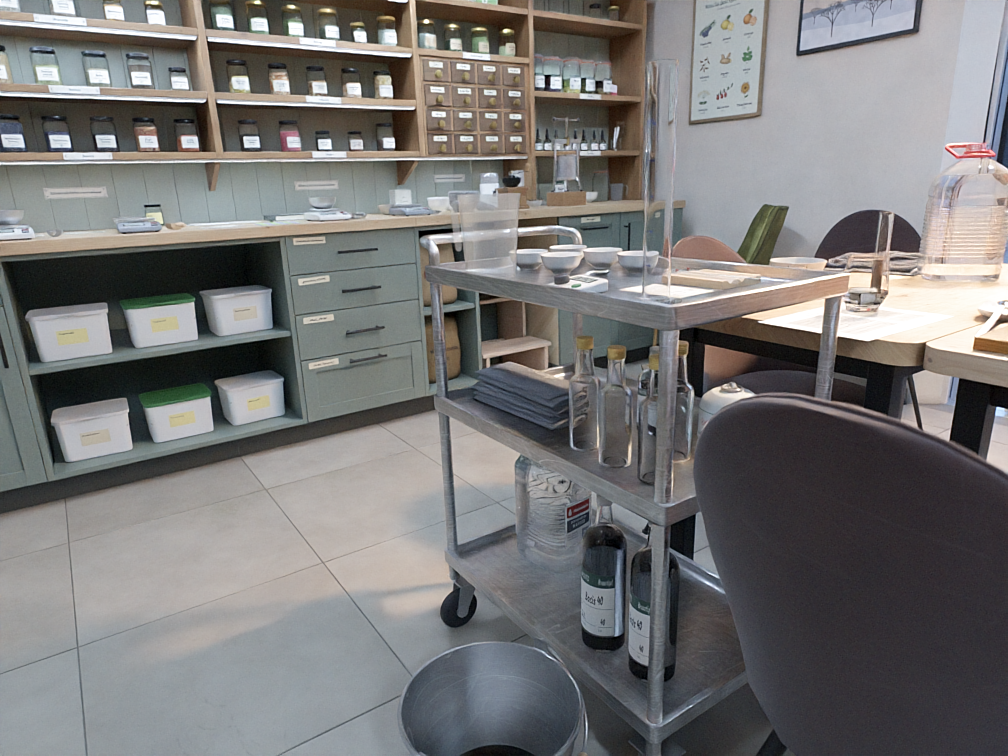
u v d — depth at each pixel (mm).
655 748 1038
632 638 1135
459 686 1166
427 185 3419
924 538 448
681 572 1455
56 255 2116
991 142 2662
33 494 2285
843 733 613
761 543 596
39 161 2299
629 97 3706
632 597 1116
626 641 1243
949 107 2641
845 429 453
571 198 3367
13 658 1529
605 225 3403
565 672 1096
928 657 496
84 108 2544
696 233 3787
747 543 620
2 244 2017
